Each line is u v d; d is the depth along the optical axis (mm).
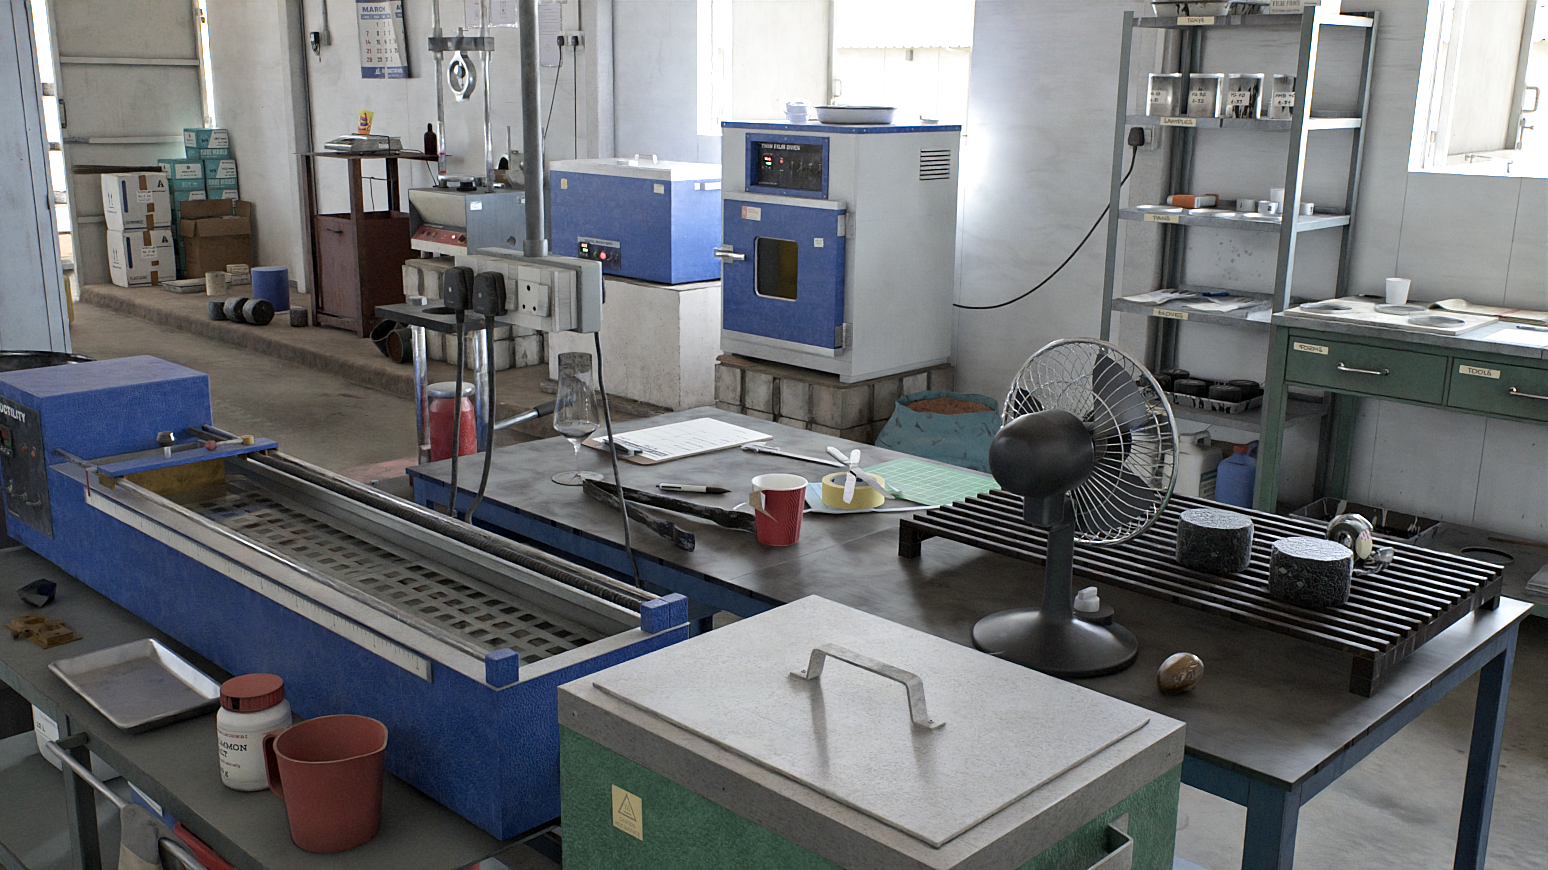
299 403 6694
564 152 7358
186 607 2256
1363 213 4594
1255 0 4480
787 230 5290
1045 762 1224
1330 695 1720
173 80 9777
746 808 1208
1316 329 4135
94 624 2419
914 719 1293
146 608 2371
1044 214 5418
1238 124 4349
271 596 2031
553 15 7233
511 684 1680
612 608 1931
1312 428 4829
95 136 9484
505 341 6962
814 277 5235
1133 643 1826
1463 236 4398
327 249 7926
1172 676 1697
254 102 9532
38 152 5583
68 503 2540
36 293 5671
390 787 1881
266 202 9651
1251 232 4863
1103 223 5250
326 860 1707
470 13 7713
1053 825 1171
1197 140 4943
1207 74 4467
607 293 6176
